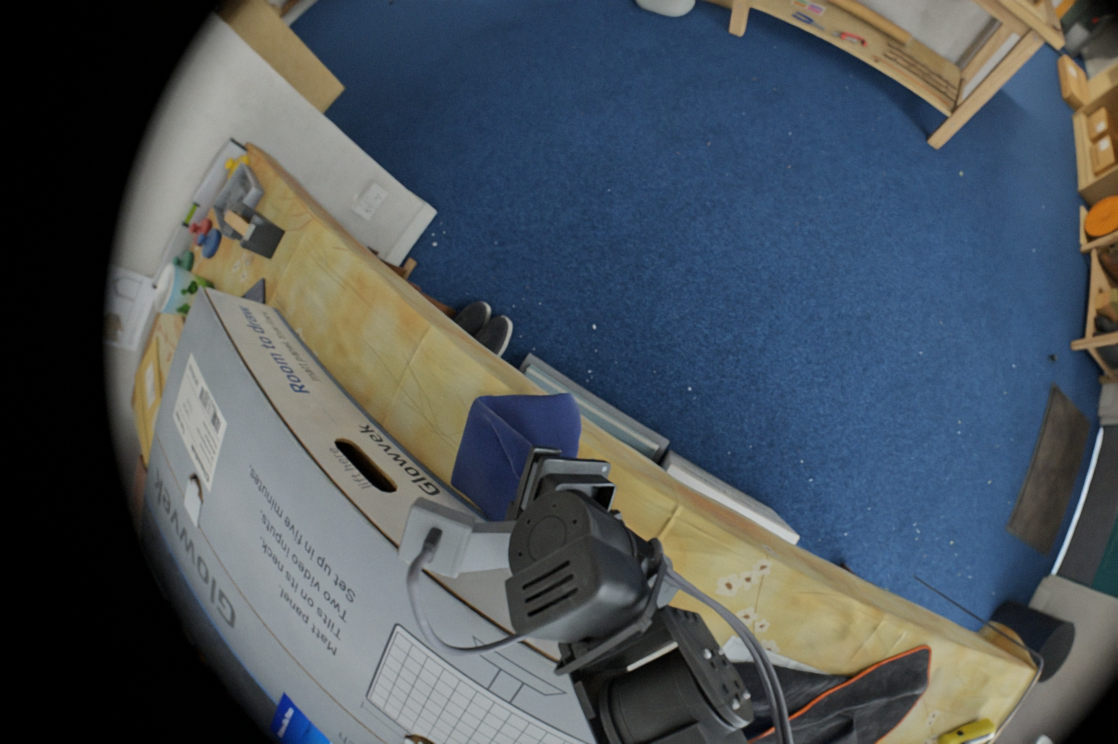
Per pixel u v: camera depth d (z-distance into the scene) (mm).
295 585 186
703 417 1080
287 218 394
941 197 1234
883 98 1325
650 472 398
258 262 382
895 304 1147
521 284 1149
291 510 199
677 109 1279
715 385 1097
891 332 1130
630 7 1416
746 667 293
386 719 167
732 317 1133
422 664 182
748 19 1405
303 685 165
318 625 181
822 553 1004
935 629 323
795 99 1301
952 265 1179
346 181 783
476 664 185
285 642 173
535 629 120
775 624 311
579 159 1234
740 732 131
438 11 1465
